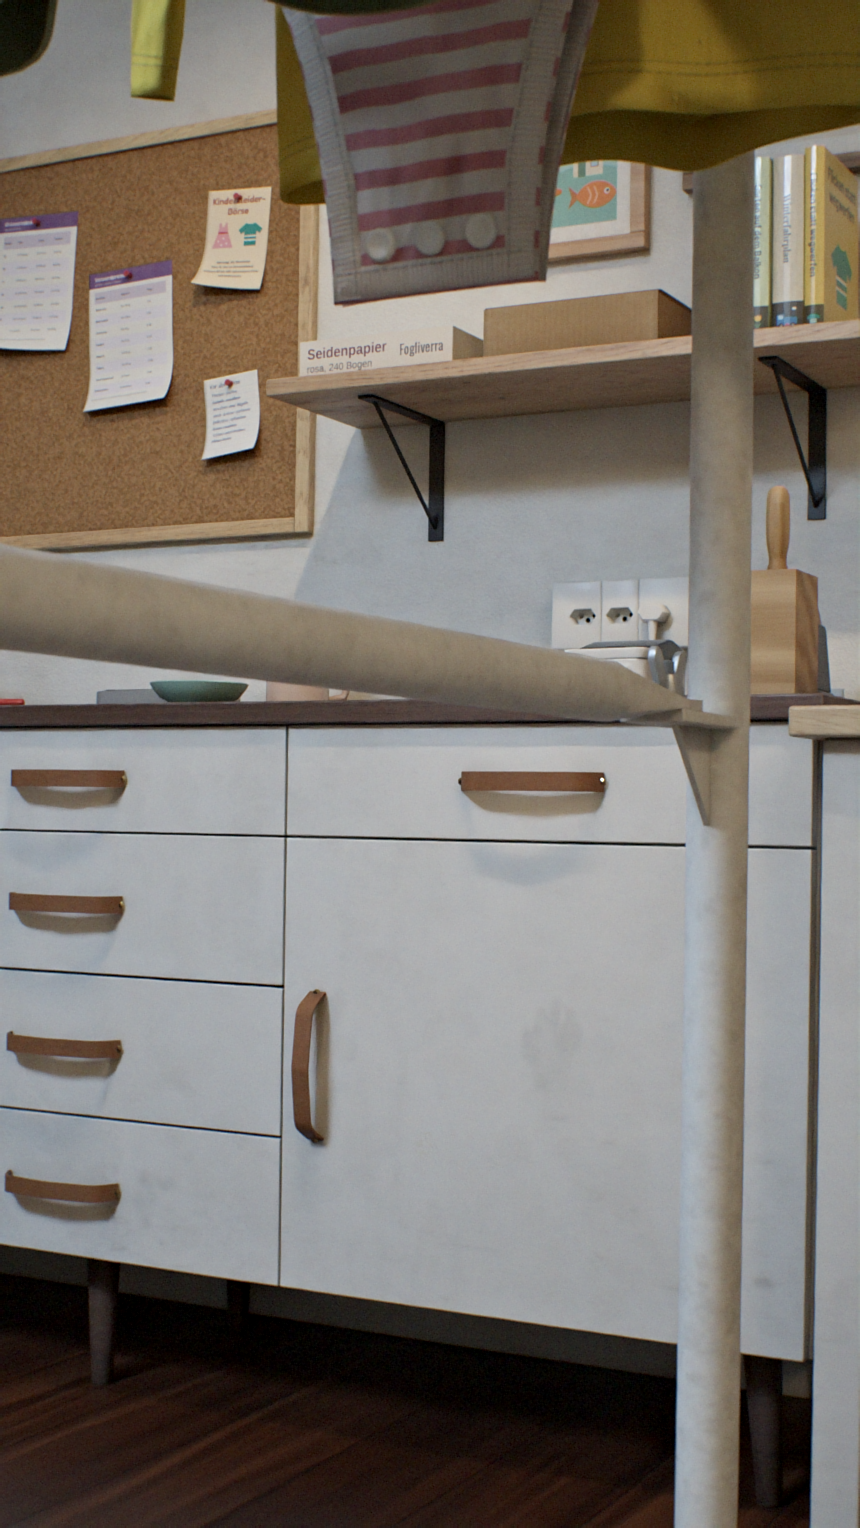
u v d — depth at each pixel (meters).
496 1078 2.075
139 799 2.296
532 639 2.577
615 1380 2.445
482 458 2.617
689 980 0.796
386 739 2.144
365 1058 2.149
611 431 2.531
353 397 2.491
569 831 2.041
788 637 1.949
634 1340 2.479
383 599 2.683
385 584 2.682
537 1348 2.541
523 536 2.586
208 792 2.251
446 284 0.580
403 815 2.133
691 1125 0.793
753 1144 1.942
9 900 2.346
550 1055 2.046
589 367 2.302
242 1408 2.308
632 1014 2.005
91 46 2.936
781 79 0.615
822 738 1.806
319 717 2.170
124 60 2.906
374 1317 2.654
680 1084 1.979
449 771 2.108
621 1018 2.010
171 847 2.274
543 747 2.057
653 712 0.716
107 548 2.901
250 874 2.222
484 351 2.386
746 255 0.796
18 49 0.522
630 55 0.622
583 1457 2.148
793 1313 1.920
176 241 2.842
